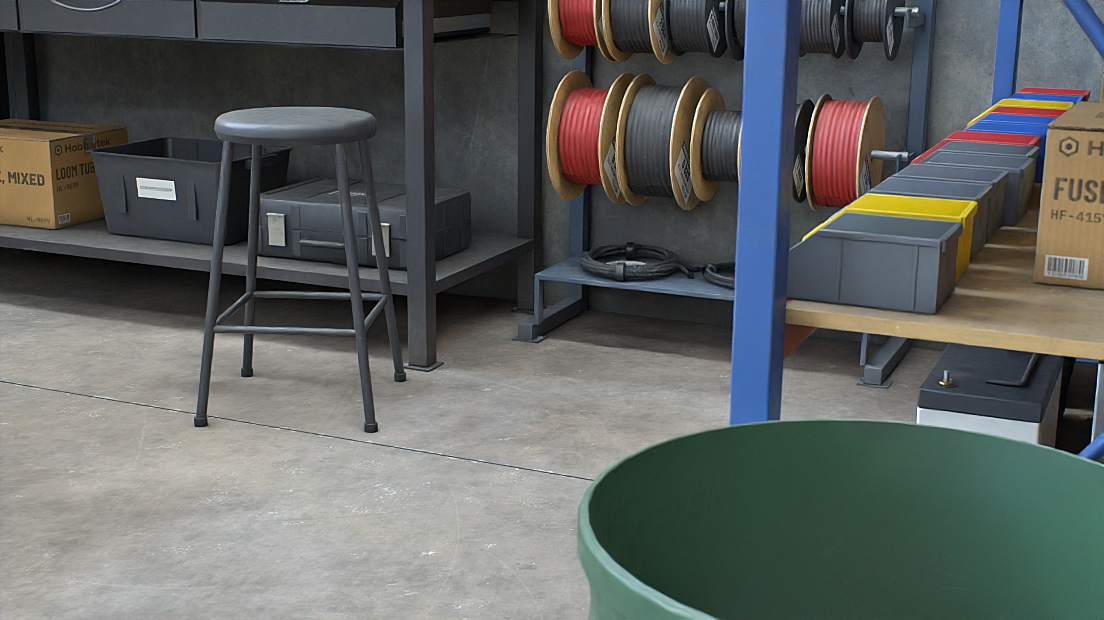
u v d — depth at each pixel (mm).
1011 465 1264
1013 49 2931
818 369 3435
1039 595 1257
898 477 1311
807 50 3319
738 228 1405
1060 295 1521
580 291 3898
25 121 4241
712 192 3556
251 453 2840
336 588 2259
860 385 3315
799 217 3670
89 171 4017
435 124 4028
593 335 3706
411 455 2839
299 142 2861
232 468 2759
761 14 1350
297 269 3494
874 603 1333
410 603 2211
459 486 2682
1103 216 1526
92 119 4505
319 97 4159
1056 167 1536
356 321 2938
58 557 2359
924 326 1405
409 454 2844
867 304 1459
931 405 2098
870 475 1315
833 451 1313
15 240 3825
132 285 4175
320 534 2461
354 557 2372
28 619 2146
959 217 1535
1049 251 1558
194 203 3714
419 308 3365
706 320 3832
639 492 1224
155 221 3796
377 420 3041
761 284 1407
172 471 2741
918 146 3457
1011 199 1876
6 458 2798
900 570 1322
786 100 1369
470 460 2815
